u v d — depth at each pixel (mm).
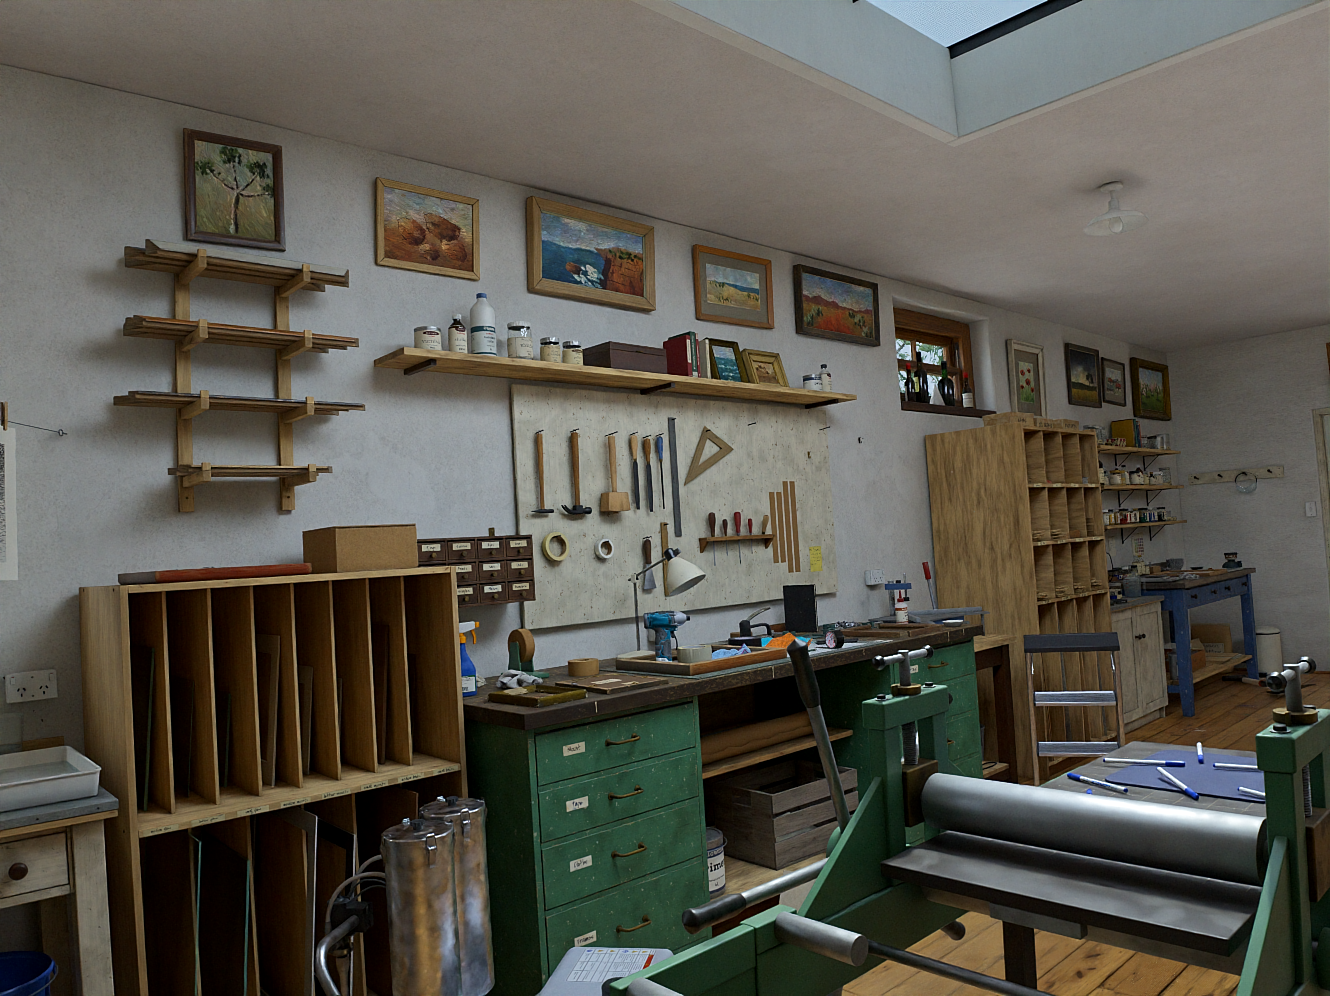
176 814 2226
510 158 3365
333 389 3042
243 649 2446
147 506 2638
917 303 5463
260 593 2648
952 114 3383
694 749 2925
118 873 2181
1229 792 1473
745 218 4156
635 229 3923
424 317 3287
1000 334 6060
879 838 1356
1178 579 6223
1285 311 6623
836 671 3839
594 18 2498
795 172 3656
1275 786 990
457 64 2690
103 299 2603
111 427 2590
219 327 2640
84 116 2599
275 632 2562
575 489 3583
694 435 4070
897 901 1360
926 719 1465
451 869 2055
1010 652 4929
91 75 2575
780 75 2872
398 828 2094
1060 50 3106
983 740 4924
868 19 3067
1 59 2445
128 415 2623
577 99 2951
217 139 2817
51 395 2495
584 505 3641
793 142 3369
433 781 2775
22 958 2080
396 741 2719
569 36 2581
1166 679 6235
